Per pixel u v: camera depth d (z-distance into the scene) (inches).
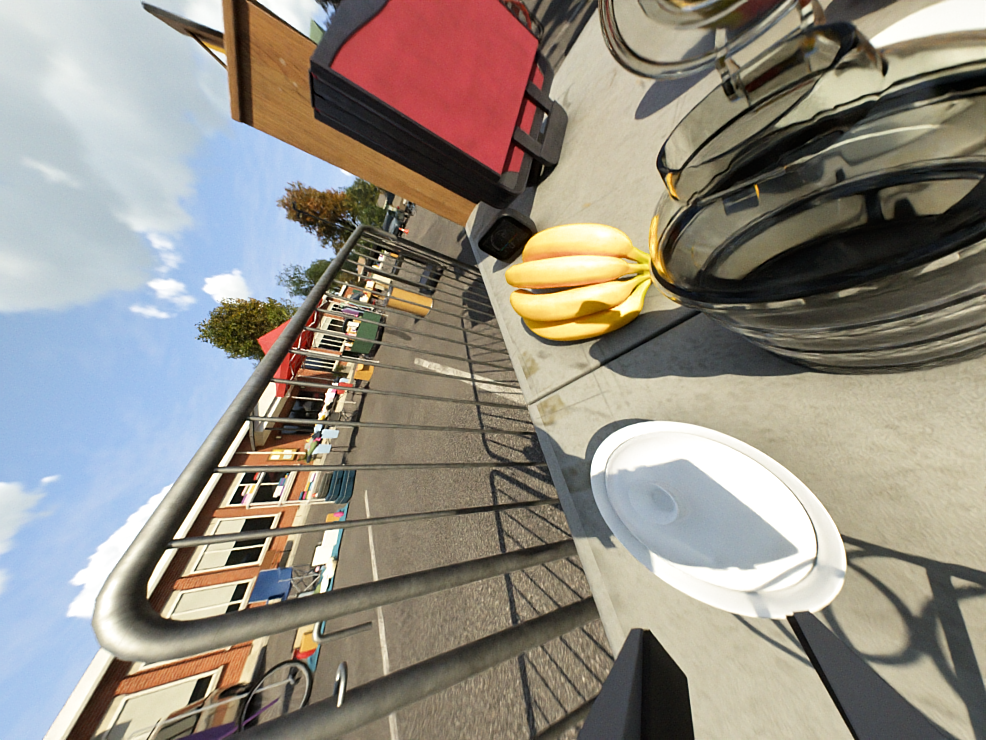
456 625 53.04
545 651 36.52
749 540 3.98
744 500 4.17
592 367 10.11
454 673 14.37
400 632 70.16
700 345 7.23
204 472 15.88
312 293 32.47
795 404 5.44
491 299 19.87
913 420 4.31
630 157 12.00
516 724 36.66
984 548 3.59
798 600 3.67
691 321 7.62
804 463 5.10
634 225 10.54
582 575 35.61
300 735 11.06
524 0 237.51
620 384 8.85
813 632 1.99
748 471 4.40
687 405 7.04
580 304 8.68
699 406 6.81
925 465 4.11
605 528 7.79
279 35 23.43
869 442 4.58
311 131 29.16
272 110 27.41
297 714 11.59
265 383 21.73
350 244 46.95
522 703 36.89
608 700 2.16
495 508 23.12
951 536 3.79
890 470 4.34
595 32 19.51
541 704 34.75
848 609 4.26
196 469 15.73
